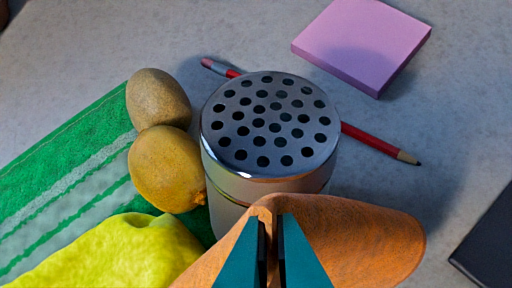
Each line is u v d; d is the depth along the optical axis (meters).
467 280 0.333
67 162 0.403
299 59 0.436
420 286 0.335
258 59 0.440
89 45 0.468
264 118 0.290
